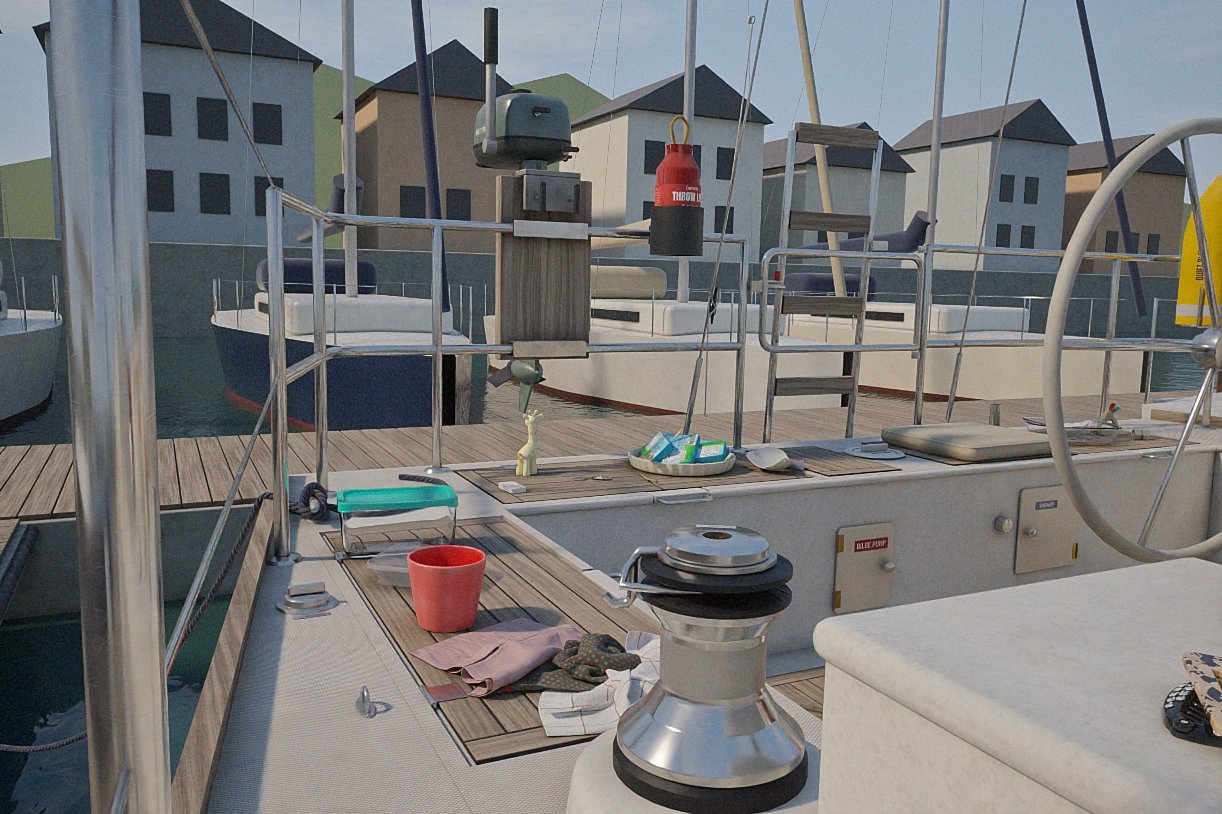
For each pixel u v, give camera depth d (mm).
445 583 1245
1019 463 2627
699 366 2609
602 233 2444
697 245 2393
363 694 1050
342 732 986
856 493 2392
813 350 2787
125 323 289
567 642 1185
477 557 1322
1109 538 1775
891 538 2451
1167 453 2898
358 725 1002
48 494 5039
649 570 771
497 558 1619
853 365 2991
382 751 948
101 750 303
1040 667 561
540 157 2437
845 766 623
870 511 2420
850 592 2413
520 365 2540
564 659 1141
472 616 1287
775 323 2822
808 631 2380
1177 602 685
